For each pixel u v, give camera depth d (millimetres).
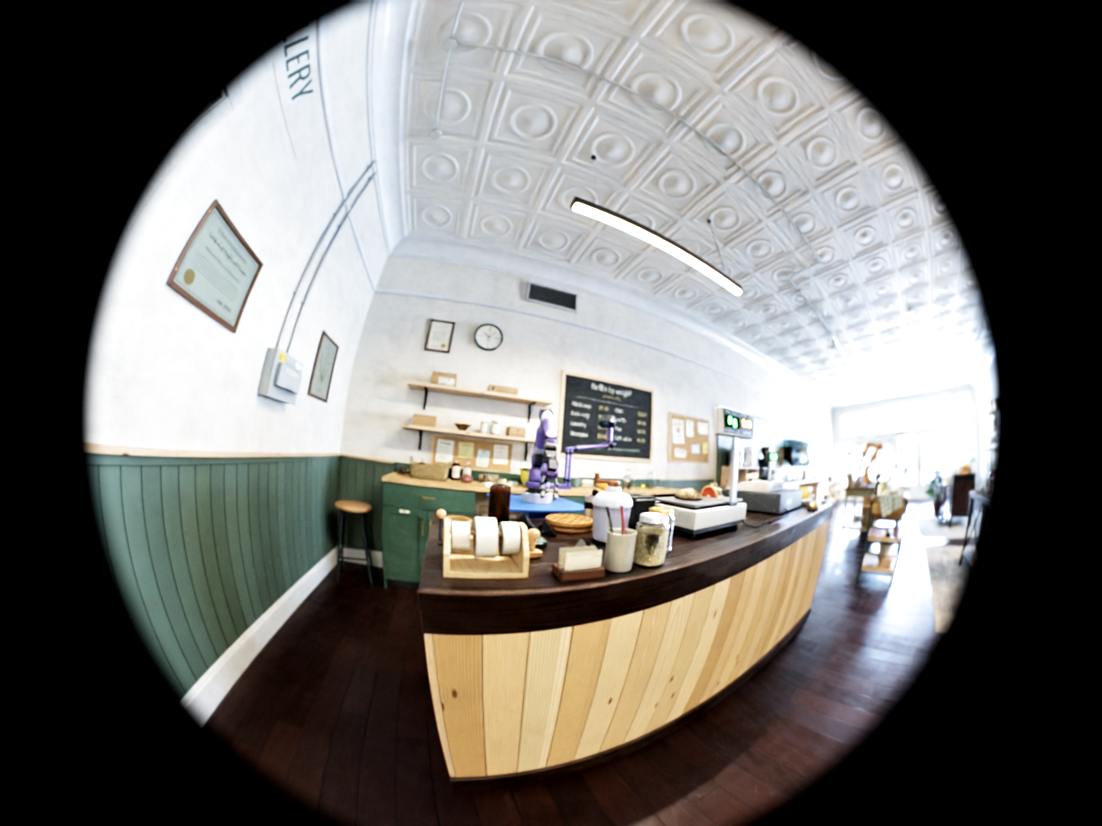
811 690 408
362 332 2239
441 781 304
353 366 2190
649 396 3175
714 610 641
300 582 1150
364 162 1085
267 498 943
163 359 251
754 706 517
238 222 402
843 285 1664
